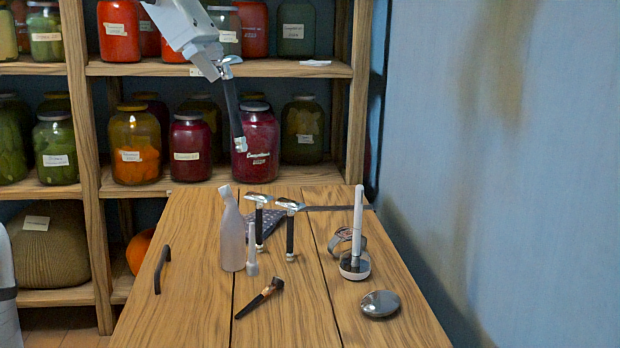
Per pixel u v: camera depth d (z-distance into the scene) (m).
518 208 0.757
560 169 0.653
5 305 0.773
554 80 0.664
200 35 0.633
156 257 1.022
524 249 0.742
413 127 1.244
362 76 1.454
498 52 0.814
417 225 1.221
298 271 0.983
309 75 1.439
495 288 0.832
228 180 1.589
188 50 0.625
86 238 1.636
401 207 1.351
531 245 0.723
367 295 0.861
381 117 1.549
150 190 1.494
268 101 1.881
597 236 0.585
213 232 1.139
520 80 0.748
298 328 0.811
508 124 0.784
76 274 1.622
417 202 1.220
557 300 0.663
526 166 0.734
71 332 1.641
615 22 0.552
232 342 0.774
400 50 1.345
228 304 0.870
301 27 1.623
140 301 0.872
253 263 0.956
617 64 0.550
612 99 0.558
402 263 1.023
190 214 1.231
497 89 0.818
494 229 0.833
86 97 1.390
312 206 1.292
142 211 1.961
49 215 1.607
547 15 0.678
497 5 0.815
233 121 0.681
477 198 0.895
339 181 1.606
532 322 0.723
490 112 0.843
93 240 1.521
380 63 1.554
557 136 0.659
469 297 0.932
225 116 1.881
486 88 0.856
